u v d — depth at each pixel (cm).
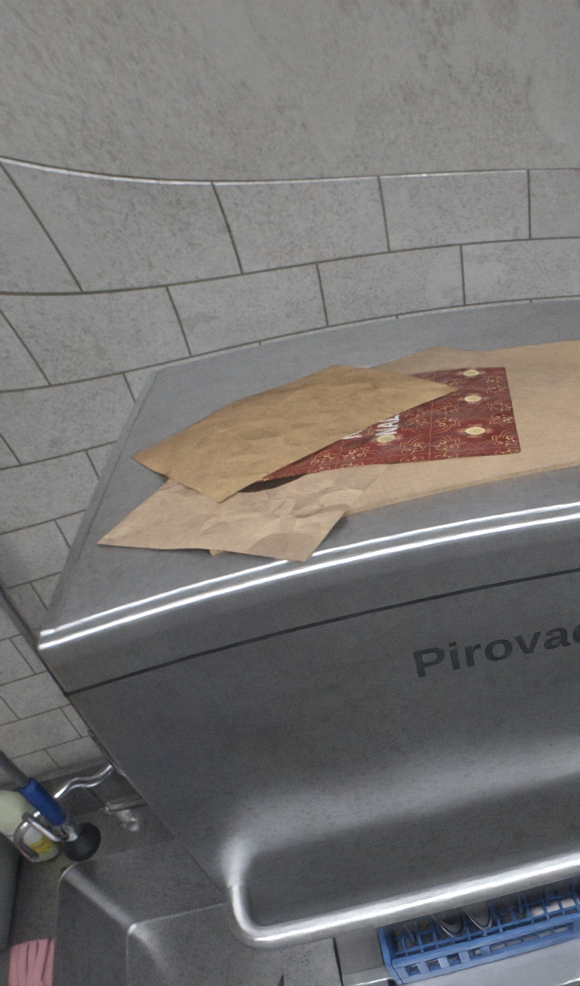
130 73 59.9
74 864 131.1
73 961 124.1
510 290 87.6
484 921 121.2
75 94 60.1
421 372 62.3
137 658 42.6
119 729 46.6
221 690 47.7
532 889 130.8
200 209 67.0
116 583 42.4
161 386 67.4
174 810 55.7
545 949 125.3
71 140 61.6
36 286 68.0
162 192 65.2
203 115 62.3
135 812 139.3
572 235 82.7
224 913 158.1
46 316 70.1
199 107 61.9
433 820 69.3
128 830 137.2
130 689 44.3
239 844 62.4
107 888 141.0
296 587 43.3
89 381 76.7
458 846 74.6
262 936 64.0
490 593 49.3
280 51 60.9
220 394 63.8
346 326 84.5
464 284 84.8
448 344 70.0
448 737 60.2
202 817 57.7
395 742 58.5
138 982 144.9
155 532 46.0
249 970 149.5
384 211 73.0
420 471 49.3
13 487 83.2
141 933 153.0
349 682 51.5
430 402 56.8
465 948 114.8
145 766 50.5
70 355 73.6
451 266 81.9
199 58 60.1
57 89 59.8
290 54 61.2
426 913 67.7
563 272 87.3
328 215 71.4
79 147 62.0
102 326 72.5
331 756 57.3
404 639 50.1
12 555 90.8
